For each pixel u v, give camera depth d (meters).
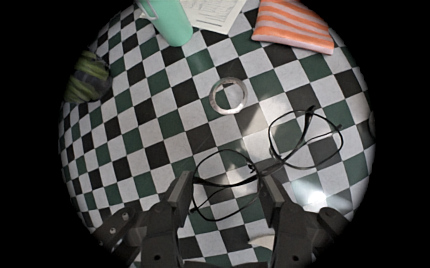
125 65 0.352
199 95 0.304
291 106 0.265
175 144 0.308
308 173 0.252
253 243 0.256
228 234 0.273
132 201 0.322
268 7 0.267
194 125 0.302
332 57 0.253
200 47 0.311
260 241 0.254
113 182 0.336
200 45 0.311
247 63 0.287
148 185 0.315
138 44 0.349
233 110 0.279
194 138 0.300
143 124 0.327
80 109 0.381
